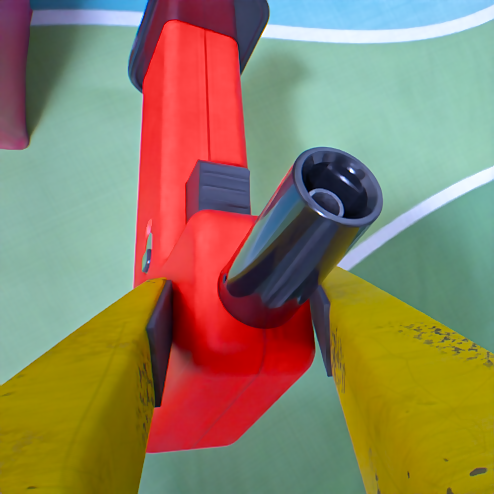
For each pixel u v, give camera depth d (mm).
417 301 466
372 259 457
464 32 512
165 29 215
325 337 124
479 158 501
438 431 71
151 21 214
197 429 145
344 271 145
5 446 70
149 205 185
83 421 76
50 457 67
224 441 158
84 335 105
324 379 433
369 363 92
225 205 167
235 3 218
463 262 484
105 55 409
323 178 119
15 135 365
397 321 109
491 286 490
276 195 111
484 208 497
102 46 409
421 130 486
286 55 454
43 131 390
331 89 463
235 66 221
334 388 435
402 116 481
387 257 462
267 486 411
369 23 482
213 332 123
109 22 413
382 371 89
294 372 133
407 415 76
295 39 458
